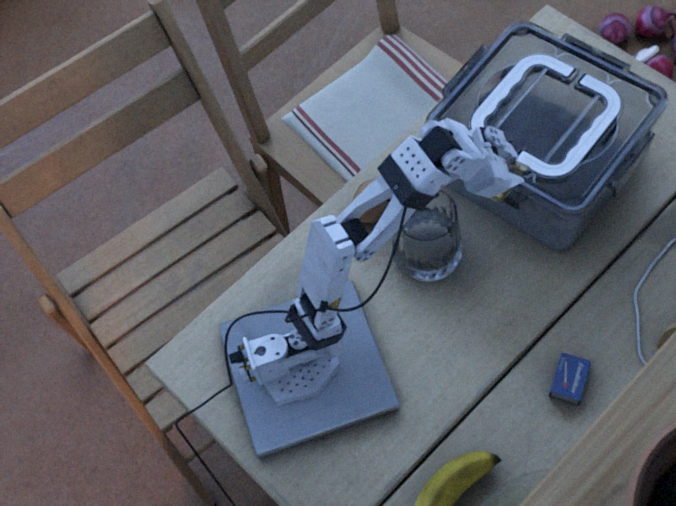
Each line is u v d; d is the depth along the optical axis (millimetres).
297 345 1117
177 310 1587
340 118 1740
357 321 1208
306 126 1740
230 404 1188
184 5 2543
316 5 1655
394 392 1158
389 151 1353
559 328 1197
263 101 2360
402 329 1216
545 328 1200
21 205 1467
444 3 2462
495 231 1273
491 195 1022
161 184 2266
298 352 1126
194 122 2348
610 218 1266
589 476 577
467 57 2368
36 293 2151
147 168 2293
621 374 1160
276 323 1218
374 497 1115
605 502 569
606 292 1215
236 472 1906
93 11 2564
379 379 1168
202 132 2330
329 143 1716
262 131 1718
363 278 1258
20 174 1449
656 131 1327
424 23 2435
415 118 1725
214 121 1568
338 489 1123
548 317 1205
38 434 1985
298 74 2392
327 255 983
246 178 1631
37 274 1508
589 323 1196
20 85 2459
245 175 1627
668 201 1274
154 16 1461
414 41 1822
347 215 1002
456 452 1132
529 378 1168
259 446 1140
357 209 1003
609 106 1207
